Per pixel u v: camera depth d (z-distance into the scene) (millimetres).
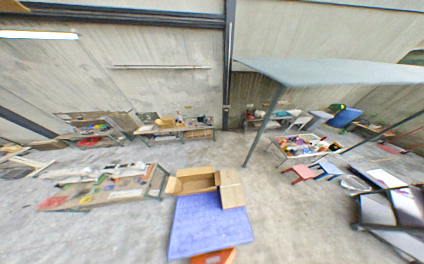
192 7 1506
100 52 1733
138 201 1640
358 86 3116
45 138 2935
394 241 1278
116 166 1357
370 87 3217
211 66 2133
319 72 1040
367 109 3474
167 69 2062
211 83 2405
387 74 1069
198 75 2231
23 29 951
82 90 2133
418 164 2455
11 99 2074
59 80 1947
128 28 1574
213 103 2839
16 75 1805
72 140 2883
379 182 1919
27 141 2925
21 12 1257
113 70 1948
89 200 1271
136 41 1694
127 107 2566
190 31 1695
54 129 2750
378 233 1337
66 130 2413
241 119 3448
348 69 1246
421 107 2594
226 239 1312
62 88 2054
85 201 1274
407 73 1119
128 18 1450
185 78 2240
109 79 2051
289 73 1014
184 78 2237
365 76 975
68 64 1792
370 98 3381
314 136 2407
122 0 1377
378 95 3217
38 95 2088
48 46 1598
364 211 1537
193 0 1460
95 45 1662
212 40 1821
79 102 2308
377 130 3068
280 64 1430
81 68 1858
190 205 1624
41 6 1267
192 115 3058
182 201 1671
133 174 1463
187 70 2127
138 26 1572
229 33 1684
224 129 3569
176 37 1725
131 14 1427
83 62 1800
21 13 1300
